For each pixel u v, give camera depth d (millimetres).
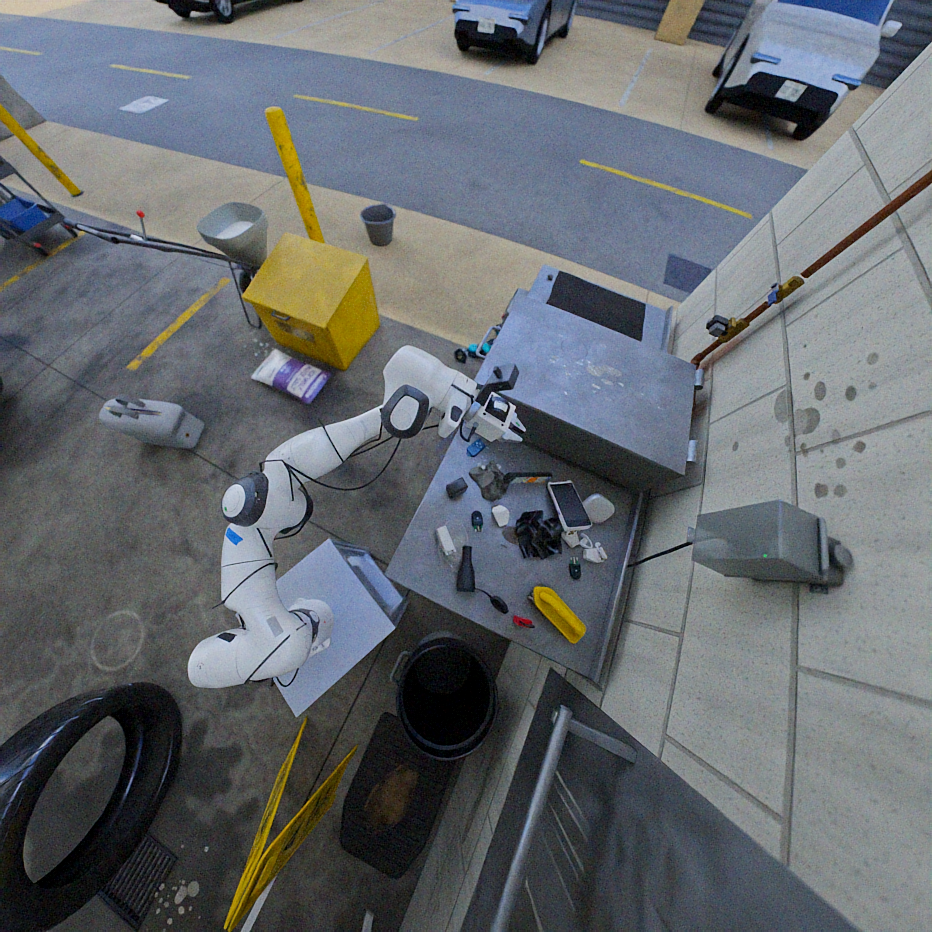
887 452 360
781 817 305
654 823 425
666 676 542
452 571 759
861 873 238
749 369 675
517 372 451
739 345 743
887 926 213
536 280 1196
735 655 441
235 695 1290
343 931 994
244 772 1179
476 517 800
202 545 1546
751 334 714
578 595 742
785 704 352
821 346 514
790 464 488
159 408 1528
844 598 344
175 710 1208
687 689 489
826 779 287
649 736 513
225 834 1093
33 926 645
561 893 506
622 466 754
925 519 302
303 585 896
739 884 306
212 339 2102
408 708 1048
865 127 591
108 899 995
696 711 456
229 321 2173
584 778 597
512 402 744
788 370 566
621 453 708
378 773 1194
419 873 1069
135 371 1980
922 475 319
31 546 1503
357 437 656
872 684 288
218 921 989
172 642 1361
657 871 388
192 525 1585
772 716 359
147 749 1181
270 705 1282
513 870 432
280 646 511
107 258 2471
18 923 623
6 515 1563
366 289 1784
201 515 1608
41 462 1697
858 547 351
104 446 1751
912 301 394
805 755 312
